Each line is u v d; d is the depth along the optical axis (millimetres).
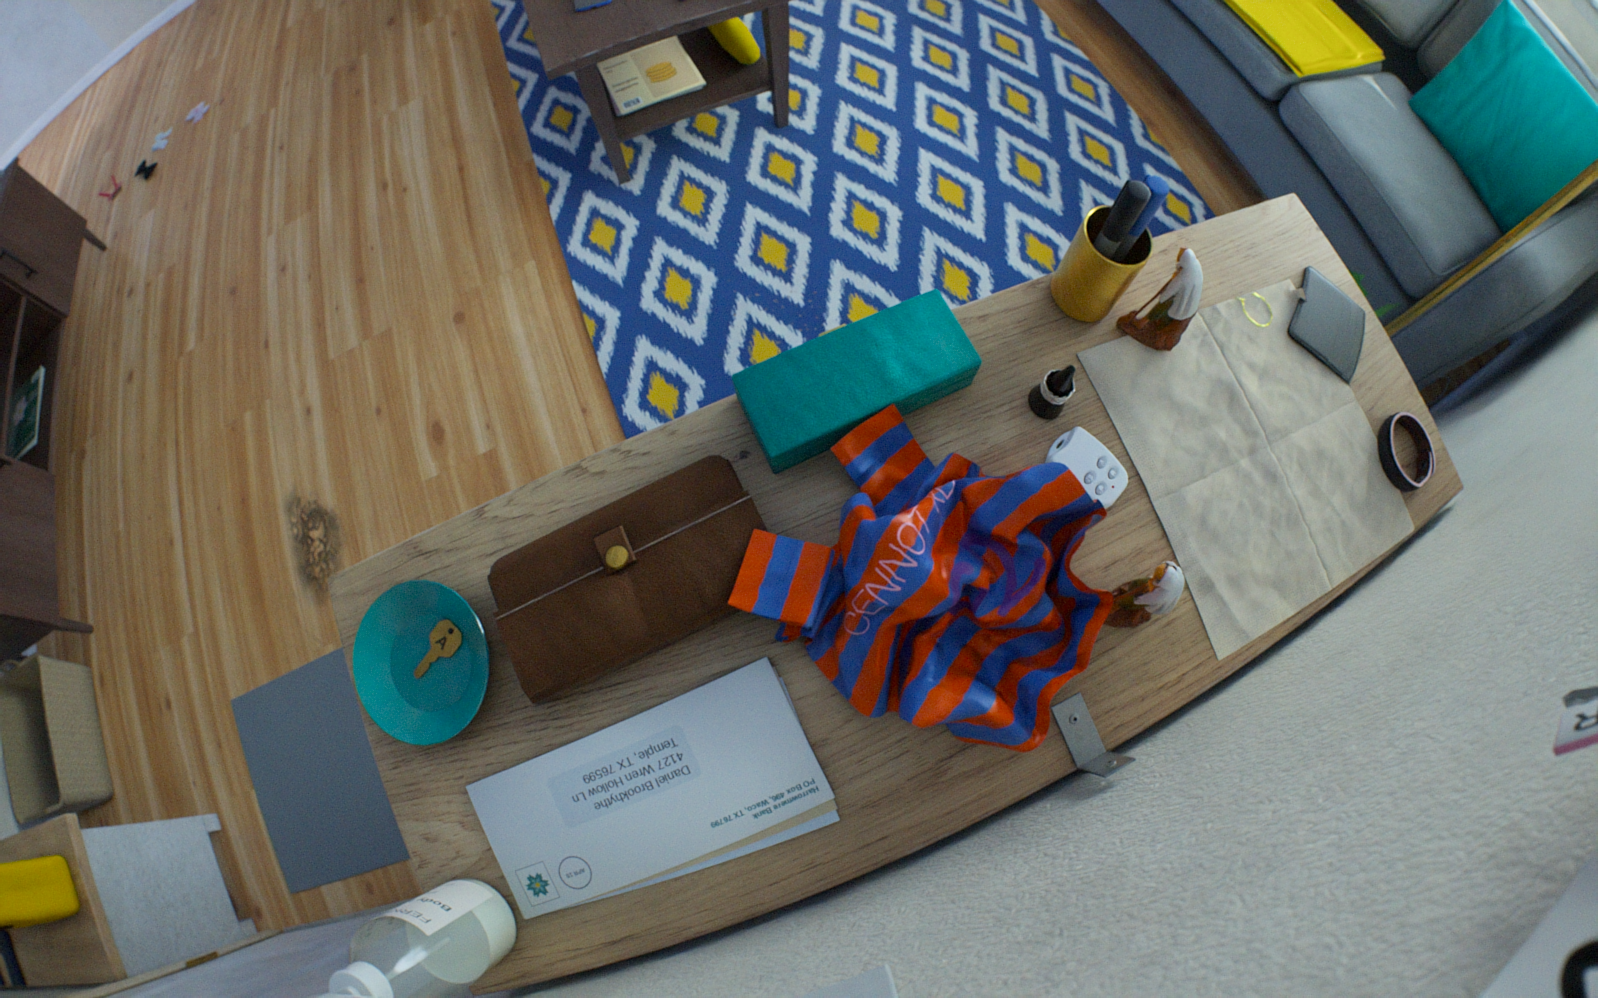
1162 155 1546
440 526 487
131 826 860
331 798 1147
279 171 1604
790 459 478
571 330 1419
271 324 1453
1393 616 366
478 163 1560
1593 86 698
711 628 467
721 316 1415
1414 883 139
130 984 610
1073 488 411
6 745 952
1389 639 336
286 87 1721
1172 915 214
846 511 446
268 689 1205
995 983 229
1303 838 209
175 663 1217
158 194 1631
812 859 424
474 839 425
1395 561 475
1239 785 291
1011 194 1500
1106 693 451
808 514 487
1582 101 700
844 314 1414
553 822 425
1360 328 526
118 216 1624
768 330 1405
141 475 1348
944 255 1452
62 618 1122
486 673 437
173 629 1239
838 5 1694
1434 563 399
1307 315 524
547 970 399
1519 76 804
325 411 1381
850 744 445
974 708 400
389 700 441
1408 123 1101
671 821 426
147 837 889
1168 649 458
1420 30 1063
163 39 1953
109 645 1222
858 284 1433
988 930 281
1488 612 265
